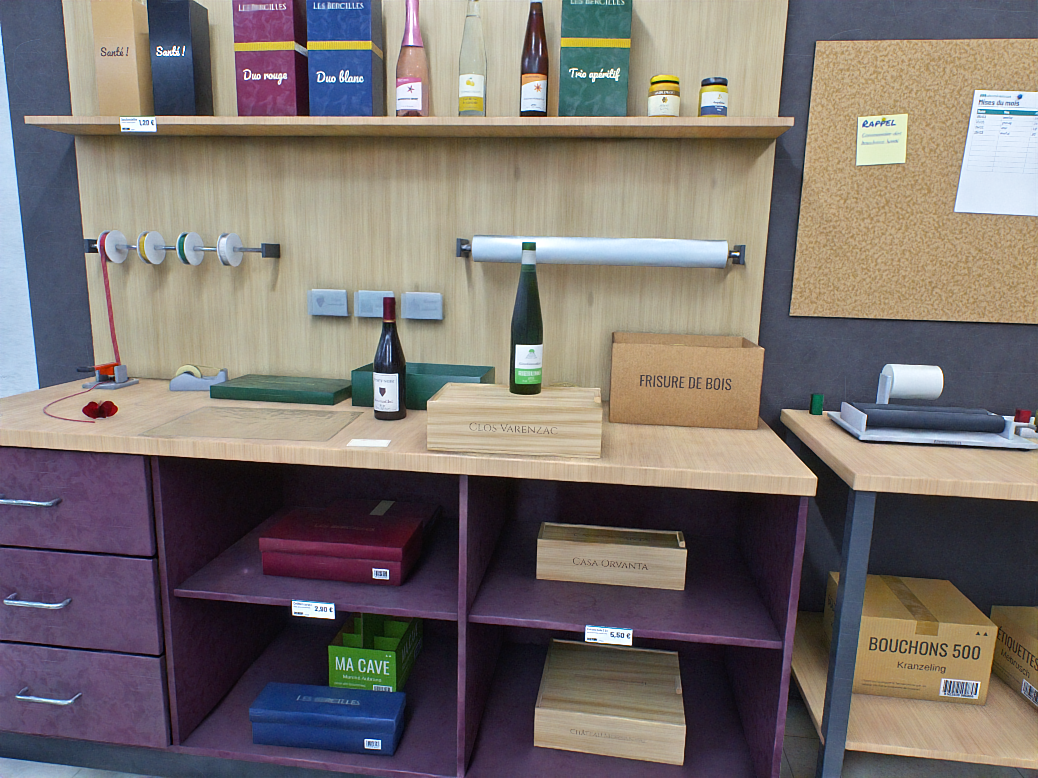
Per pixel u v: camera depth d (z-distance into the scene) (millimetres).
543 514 2090
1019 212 1798
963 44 1747
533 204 1936
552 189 1922
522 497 2089
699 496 2021
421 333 2043
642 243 1807
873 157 1817
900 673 1641
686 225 1896
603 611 1582
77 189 2114
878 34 1773
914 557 2004
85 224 2110
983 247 1826
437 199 1966
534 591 1669
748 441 1596
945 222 1826
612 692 1779
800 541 1410
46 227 2149
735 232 1884
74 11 1996
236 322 2108
